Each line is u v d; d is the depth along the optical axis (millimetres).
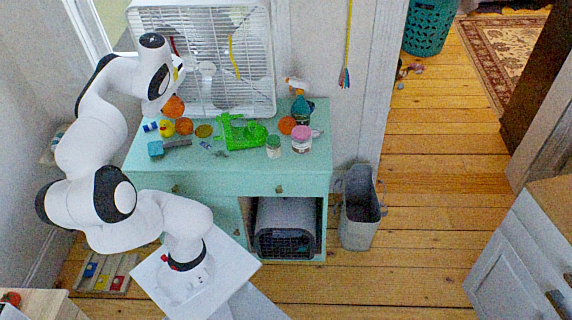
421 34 3119
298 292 1954
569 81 1806
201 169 1566
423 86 3018
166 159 1613
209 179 1586
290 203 1876
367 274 2001
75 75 1816
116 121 909
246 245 1941
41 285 1954
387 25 1571
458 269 1996
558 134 1943
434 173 2427
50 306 1336
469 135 2638
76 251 2173
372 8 1540
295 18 1585
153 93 1086
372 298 1916
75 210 815
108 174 826
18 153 1821
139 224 947
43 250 1976
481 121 2725
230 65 1581
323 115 1752
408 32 3186
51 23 1635
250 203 1981
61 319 1363
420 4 2969
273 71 1561
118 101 1943
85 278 2050
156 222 1009
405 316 1850
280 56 1694
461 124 2714
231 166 1570
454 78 3068
